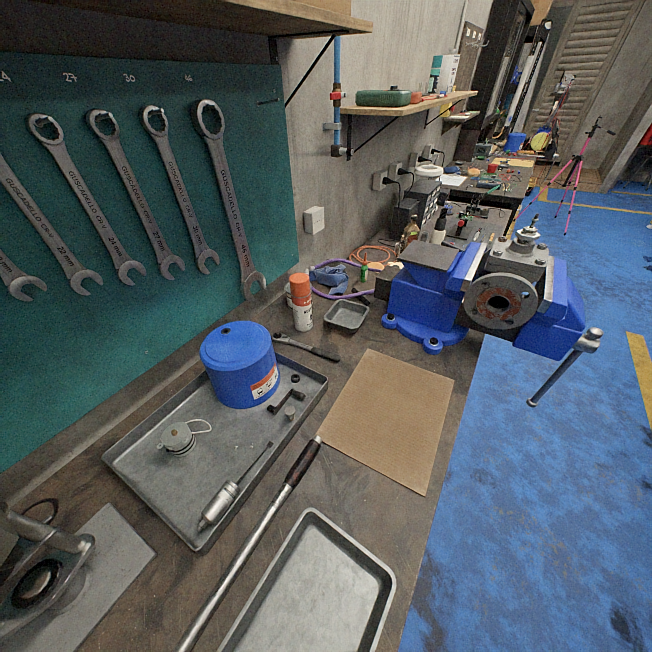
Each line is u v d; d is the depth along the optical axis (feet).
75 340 1.807
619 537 4.026
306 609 1.524
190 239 2.237
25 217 1.442
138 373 2.254
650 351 6.642
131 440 2.177
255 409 2.426
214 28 1.990
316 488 1.964
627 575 3.733
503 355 6.591
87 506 1.910
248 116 2.310
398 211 5.106
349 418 2.349
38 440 1.832
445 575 3.722
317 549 1.710
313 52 2.841
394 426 2.290
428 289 2.829
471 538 4.009
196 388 2.571
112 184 1.693
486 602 3.539
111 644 1.455
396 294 3.055
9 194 1.373
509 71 10.563
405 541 1.739
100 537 1.755
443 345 2.972
